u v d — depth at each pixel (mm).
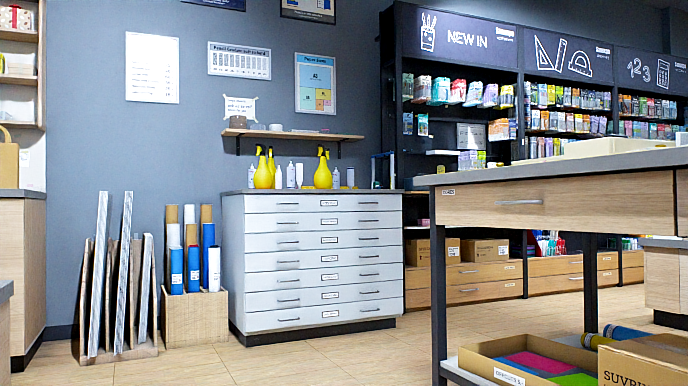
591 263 1999
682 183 916
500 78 4222
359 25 3794
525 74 4365
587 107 4416
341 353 2584
